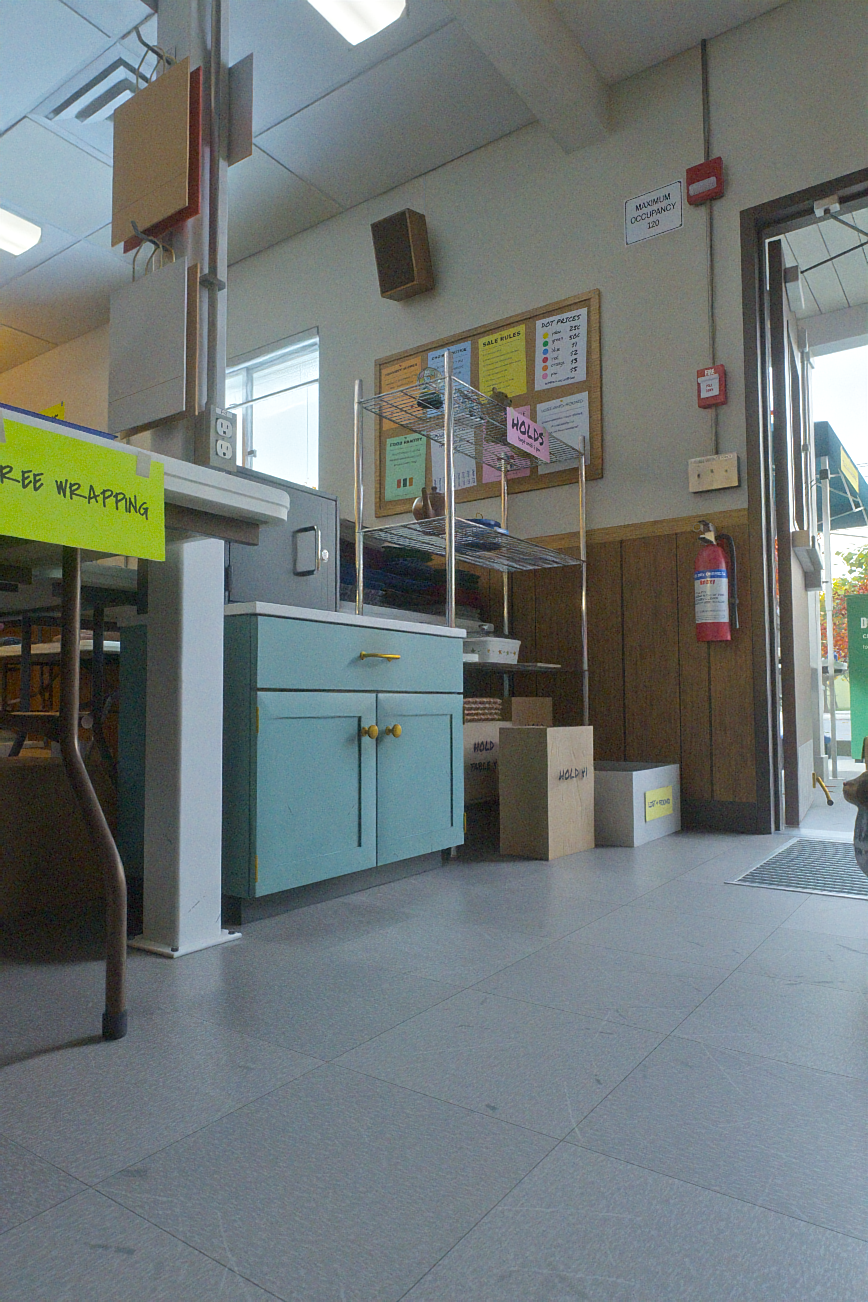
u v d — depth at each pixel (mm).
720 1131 797
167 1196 696
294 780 1616
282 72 2980
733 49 2799
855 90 2569
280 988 1210
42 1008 1134
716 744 2727
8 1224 659
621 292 3000
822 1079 906
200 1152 765
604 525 2998
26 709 2195
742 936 1468
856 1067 936
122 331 1485
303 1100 865
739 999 1154
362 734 1781
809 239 3720
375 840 1807
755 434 2698
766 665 2647
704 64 2832
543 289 3191
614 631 2955
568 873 2028
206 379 1490
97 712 1996
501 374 3269
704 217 2832
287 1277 596
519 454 3009
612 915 1620
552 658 3095
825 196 2614
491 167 3359
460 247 3432
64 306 4711
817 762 4356
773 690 2687
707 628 2627
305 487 1837
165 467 1026
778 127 2700
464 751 2341
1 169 3509
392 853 1854
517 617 3191
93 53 2897
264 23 2765
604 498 3003
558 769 2253
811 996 1164
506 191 3311
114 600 1877
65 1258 618
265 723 1552
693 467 2767
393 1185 710
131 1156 758
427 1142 780
